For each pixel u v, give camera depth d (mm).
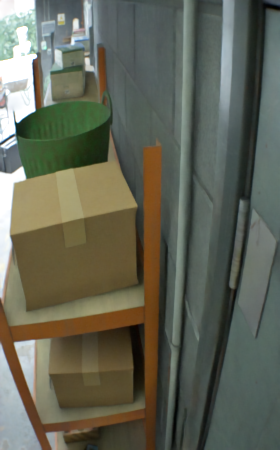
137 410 928
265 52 258
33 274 694
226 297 392
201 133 442
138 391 973
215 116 388
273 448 287
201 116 435
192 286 551
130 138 1096
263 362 316
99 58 1598
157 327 783
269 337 302
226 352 419
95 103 1101
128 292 778
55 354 893
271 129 269
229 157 331
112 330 964
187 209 503
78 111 1139
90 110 1123
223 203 358
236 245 348
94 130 908
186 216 507
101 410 922
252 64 274
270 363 301
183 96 433
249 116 296
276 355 289
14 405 2141
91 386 884
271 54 249
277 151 264
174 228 637
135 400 950
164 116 630
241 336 369
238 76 289
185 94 429
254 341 336
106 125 959
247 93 286
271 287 295
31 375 2352
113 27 1315
